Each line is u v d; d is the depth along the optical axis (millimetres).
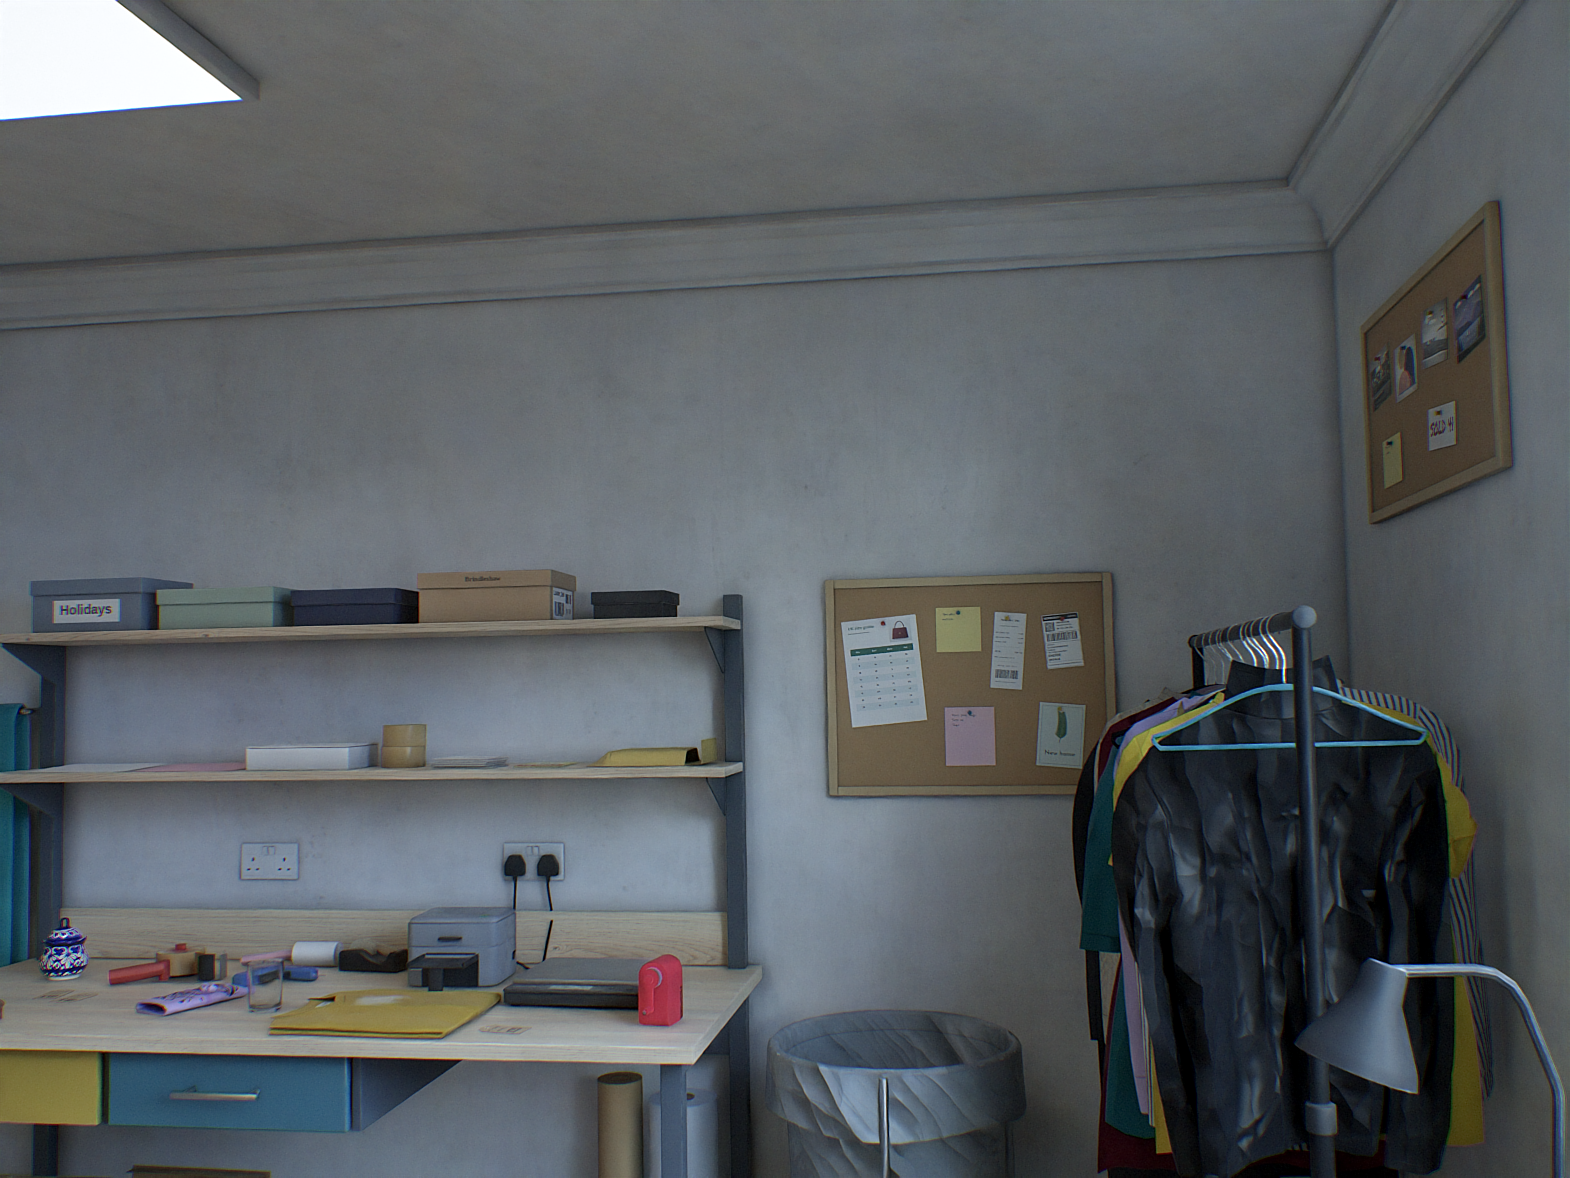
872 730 3189
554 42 2338
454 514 3382
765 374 3290
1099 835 2594
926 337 3239
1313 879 1897
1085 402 3176
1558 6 1865
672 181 2985
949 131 2741
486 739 3335
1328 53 2428
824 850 3200
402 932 3300
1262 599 3093
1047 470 3179
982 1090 2592
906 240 3220
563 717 3310
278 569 3440
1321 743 2043
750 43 2354
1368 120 2607
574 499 3340
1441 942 2040
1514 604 2079
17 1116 2686
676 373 3322
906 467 3227
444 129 2690
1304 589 3081
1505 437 2073
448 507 3385
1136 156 2888
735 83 2508
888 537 3223
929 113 2654
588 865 3279
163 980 3117
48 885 3408
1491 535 2167
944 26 2305
